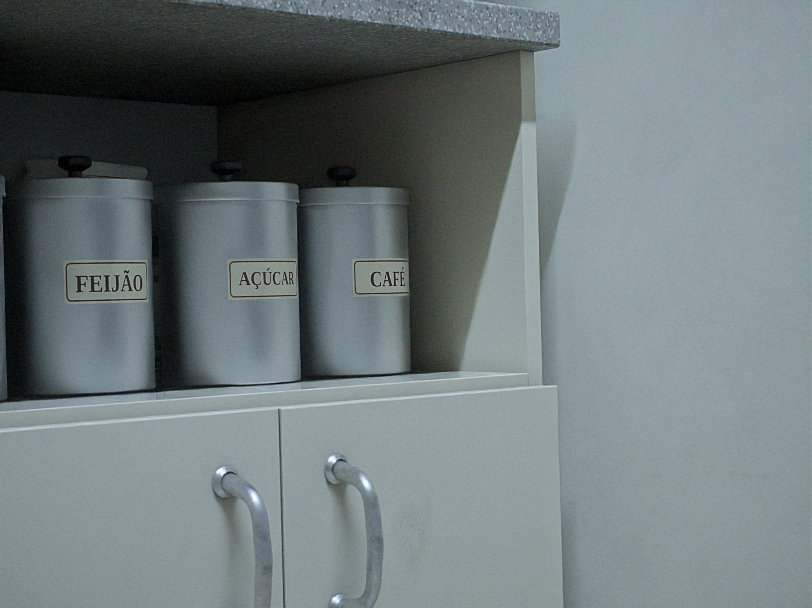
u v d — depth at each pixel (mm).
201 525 1031
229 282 1169
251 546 1057
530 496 1228
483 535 1195
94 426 981
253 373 1174
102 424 985
